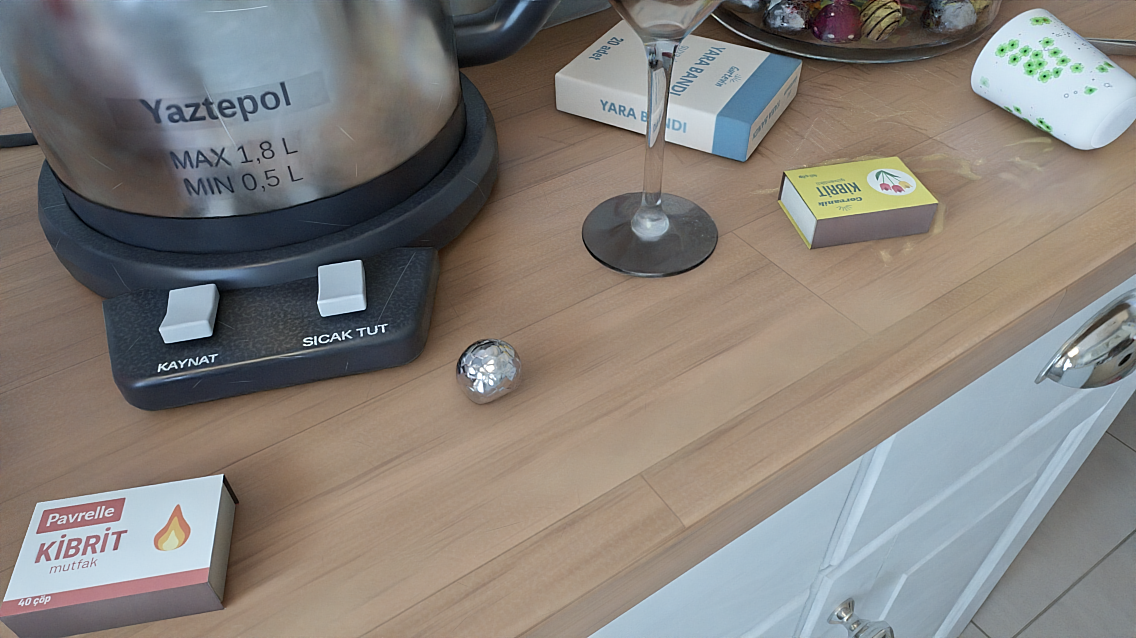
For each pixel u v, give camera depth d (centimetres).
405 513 24.9
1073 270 32.5
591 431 27.1
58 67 25.5
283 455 26.6
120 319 28.5
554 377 28.9
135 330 28.0
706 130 38.1
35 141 40.7
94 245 30.3
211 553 22.5
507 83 44.7
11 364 29.9
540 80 44.8
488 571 23.5
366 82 28.2
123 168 27.6
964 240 33.9
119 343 27.6
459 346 30.1
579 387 28.5
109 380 29.2
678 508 24.8
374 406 28.1
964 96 42.6
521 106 42.8
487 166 35.1
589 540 24.1
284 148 27.7
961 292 31.6
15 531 24.7
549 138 40.4
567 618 23.2
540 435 27.0
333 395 28.5
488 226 35.4
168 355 27.1
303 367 27.5
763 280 32.4
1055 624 109.7
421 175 32.3
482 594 22.9
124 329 28.1
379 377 29.0
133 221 29.3
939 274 32.4
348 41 27.0
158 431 27.5
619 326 30.7
